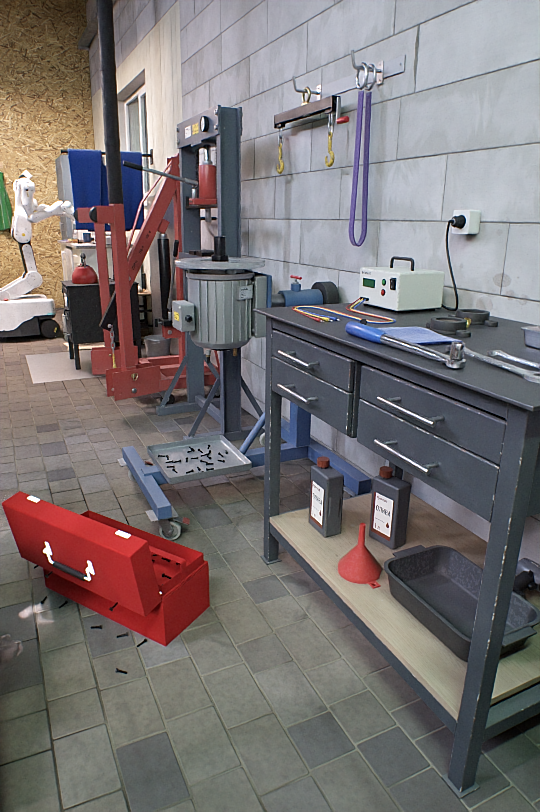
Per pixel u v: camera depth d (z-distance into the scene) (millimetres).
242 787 1151
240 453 2332
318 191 2403
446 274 1784
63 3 6290
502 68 1488
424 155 1800
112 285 4267
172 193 3366
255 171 2929
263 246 2955
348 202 2213
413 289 1627
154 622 1533
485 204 1606
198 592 1634
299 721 1312
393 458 1209
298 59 2409
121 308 3151
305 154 2458
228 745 1246
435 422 1021
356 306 1722
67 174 6287
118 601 1473
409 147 1858
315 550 1679
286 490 2445
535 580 1478
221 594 1762
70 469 2622
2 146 6455
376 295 1702
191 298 2100
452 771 1149
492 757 1218
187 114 3748
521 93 1448
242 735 1272
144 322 5298
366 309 1710
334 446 2553
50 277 7097
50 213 5172
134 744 1245
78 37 6455
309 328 1404
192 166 3025
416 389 1112
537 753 1226
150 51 4329
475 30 1550
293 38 2423
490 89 1534
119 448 2873
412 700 1372
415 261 1907
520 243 1515
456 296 1616
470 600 1453
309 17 2289
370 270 1713
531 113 1430
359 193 2141
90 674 1438
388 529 1676
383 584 1523
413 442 1141
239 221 2636
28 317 5255
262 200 2898
